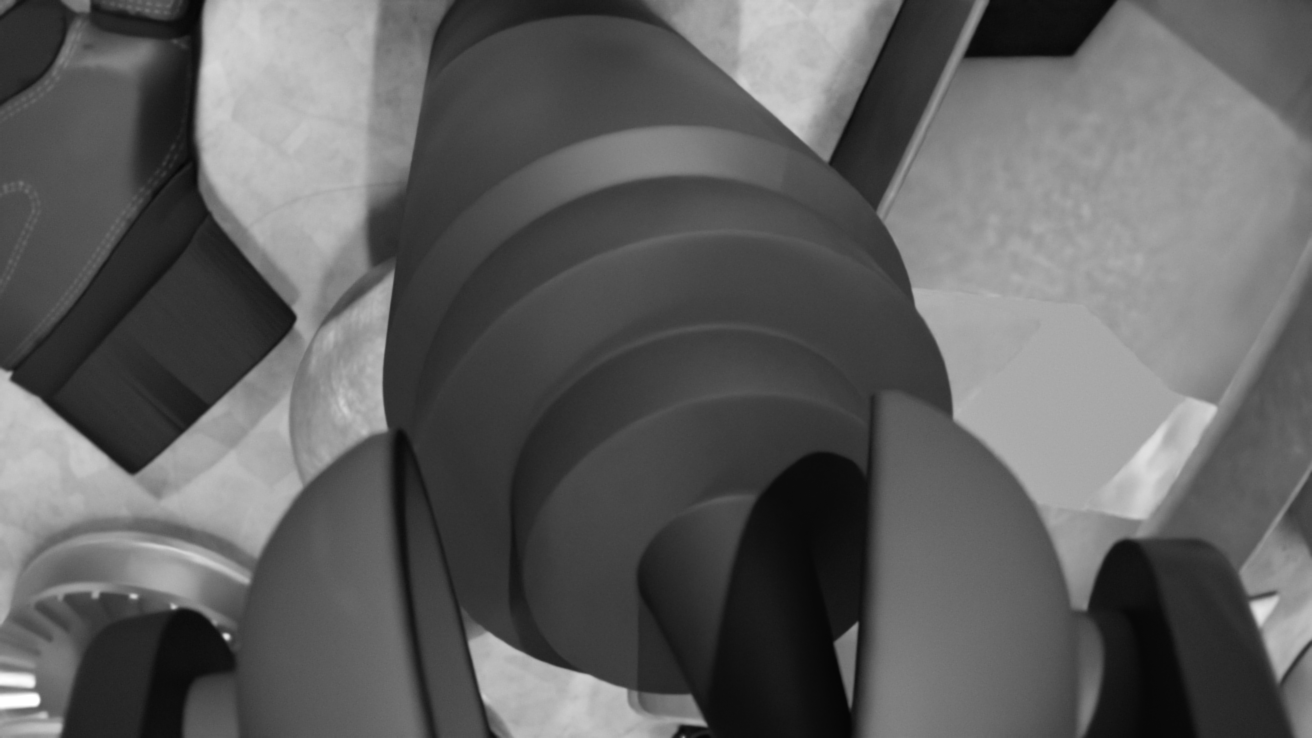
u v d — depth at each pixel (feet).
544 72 0.344
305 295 0.795
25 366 0.692
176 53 0.617
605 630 0.248
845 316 0.248
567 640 0.248
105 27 0.589
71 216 0.630
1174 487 1.105
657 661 0.258
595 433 0.221
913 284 0.878
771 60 0.766
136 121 0.612
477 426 0.245
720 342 0.237
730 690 0.194
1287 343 0.990
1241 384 1.038
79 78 0.581
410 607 0.234
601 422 0.223
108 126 0.604
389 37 0.698
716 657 0.202
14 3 0.548
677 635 0.216
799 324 0.247
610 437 0.218
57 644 0.814
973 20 0.604
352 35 0.690
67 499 0.847
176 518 0.884
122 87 0.596
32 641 0.799
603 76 0.322
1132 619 0.165
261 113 0.706
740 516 0.227
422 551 0.233
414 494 0.222
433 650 0.240
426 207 0.310
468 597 0.274
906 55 0.700
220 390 0.754
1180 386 1.022
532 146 0.276
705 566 0.218
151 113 0.619
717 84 0.337
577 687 1.107
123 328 0.705
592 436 0.221
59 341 0.682
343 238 0.776
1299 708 1.475
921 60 0.667
